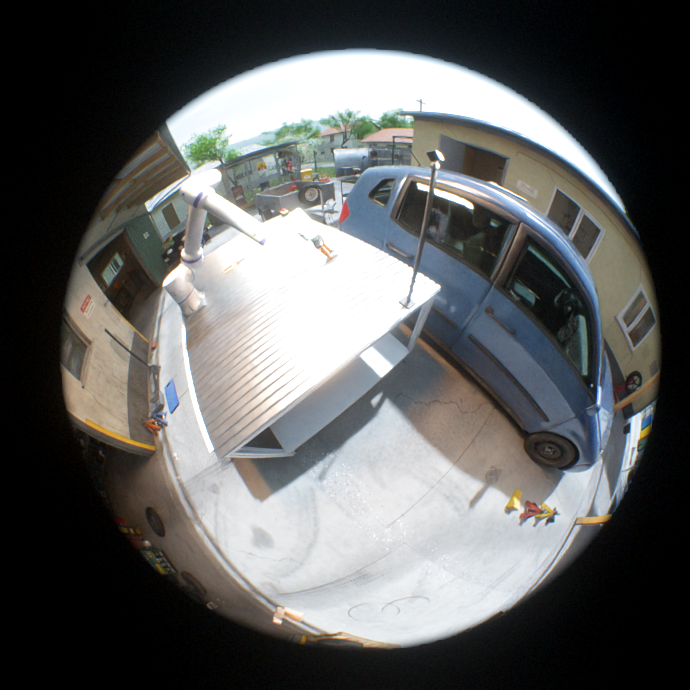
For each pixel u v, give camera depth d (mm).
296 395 627
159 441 1135
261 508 1004
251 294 909
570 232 1186
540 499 802
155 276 2520
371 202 1176
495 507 916
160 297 2566
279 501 1058
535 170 951
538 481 926
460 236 1878
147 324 2152
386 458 1257
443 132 1575
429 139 1917
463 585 449
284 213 1494
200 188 352
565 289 1043
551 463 834
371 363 1402
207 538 673
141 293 3043
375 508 1054
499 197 584
